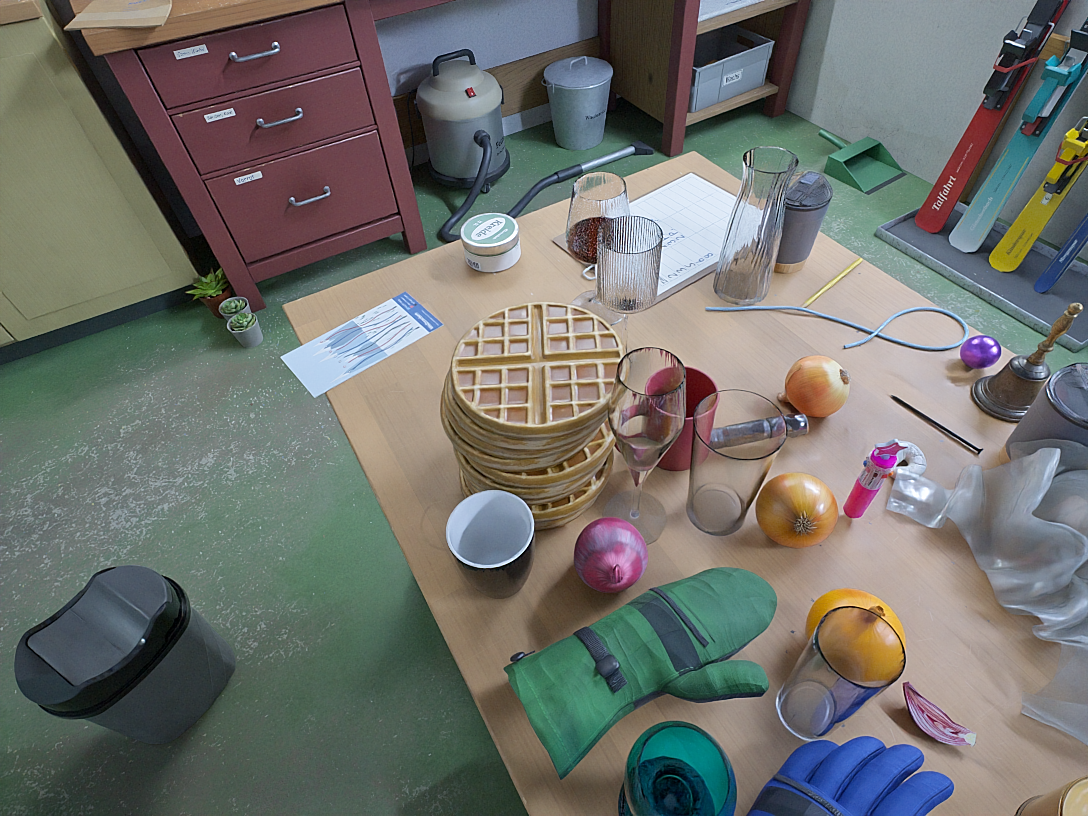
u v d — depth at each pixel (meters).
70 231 1.856
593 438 0.656
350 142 1.975
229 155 1.830
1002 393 0.778
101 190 1.828
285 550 1.585
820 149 2.652
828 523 0.646
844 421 0.796
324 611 1.478
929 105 2.339
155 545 1.615
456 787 1.238
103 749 1.320
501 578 0.605
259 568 1.558
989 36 2.093
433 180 2.662
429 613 1.461
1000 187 2.022
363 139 1.989
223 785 1.264
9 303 1.901
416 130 2.609
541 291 0.987
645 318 0.935
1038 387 0.758
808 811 0.484
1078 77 1.781
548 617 0.655
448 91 2.301
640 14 2.510
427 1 1.840
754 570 0.676
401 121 2.555
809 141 2.697
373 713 1.331
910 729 0.575
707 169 1.184
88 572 1.578
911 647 0.619
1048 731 0.570
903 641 0.562
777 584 0.665
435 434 0.816
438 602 0.671
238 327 2.016
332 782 1.256
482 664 0.628
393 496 0.759
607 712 0.524
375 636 1.434
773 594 0.606
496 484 0.652
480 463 0.639
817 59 2.649
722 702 0.595
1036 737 0.567
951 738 0.561
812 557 0.683
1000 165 2.003
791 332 0.901
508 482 0.639
